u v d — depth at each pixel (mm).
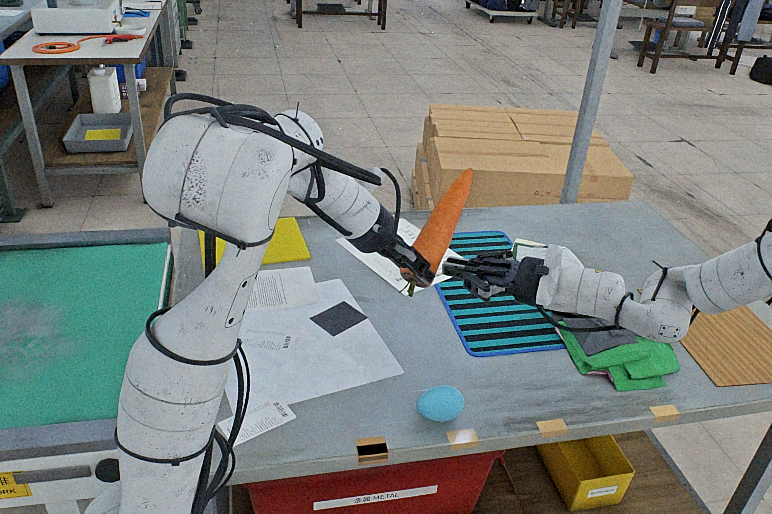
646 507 1539
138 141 3028
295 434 1003
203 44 6055
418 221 1645
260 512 1316
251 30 6683
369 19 7550
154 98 3939
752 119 5097
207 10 7468
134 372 550
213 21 6963
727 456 1982
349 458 971
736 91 5819
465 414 1063
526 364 1183
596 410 1089
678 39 7324
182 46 5849
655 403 1112
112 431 955
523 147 2817
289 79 5213
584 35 7559
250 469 939
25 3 3689
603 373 1170
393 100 4896
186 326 532
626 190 2659
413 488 1374
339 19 7445
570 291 919
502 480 1586
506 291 964
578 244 1592
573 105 5085
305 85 5095
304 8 7909
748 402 1128
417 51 6312
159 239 1460
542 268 891
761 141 4638
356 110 4638
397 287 1373
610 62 6452
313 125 812
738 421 2120
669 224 1720
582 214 1739
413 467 1308
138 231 1471
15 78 2763
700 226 3365
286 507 1319
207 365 545
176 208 495
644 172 3965
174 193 486
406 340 1223
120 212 3105
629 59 6630
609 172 2651
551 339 1248
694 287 814
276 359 1151
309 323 1248
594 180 2628
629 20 8683
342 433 1011
